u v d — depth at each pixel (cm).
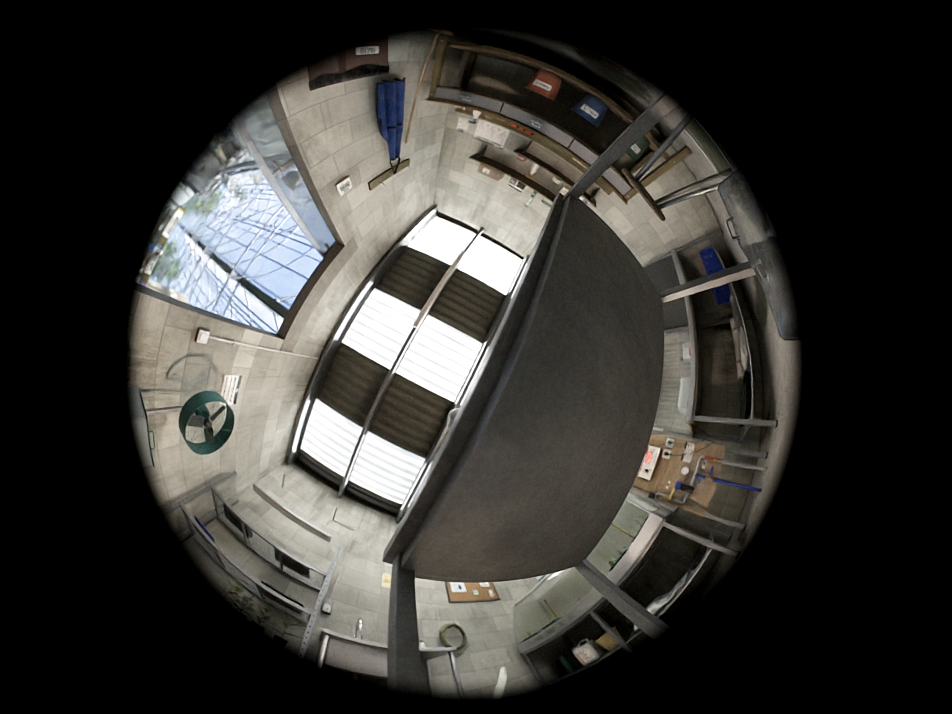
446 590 104.7
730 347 54.3
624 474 32.8
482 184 184.1
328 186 72.4
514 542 24.2
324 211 90.7
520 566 24.0
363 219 138.7
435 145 124.3
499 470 24.6
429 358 260.6
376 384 242.5
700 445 54.2
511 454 25.2
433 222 280.0
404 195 167.1
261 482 104.6
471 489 23.4
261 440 113.0
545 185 147.9
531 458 25.9
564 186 130.0
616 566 48.6
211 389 46.2
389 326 253.0
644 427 35.9
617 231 148.4
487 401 28.5
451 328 270.1
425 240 276.2
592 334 31.0
